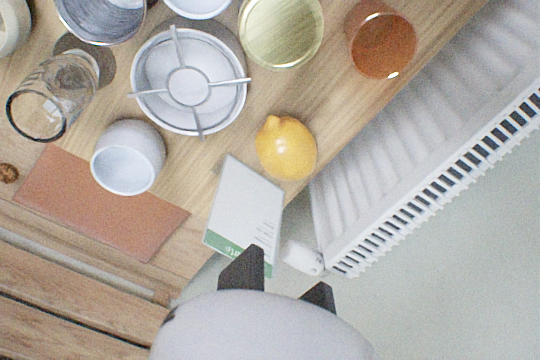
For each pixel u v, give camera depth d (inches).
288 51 14.55
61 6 15.01
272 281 41.98
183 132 20.04
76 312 38.06
